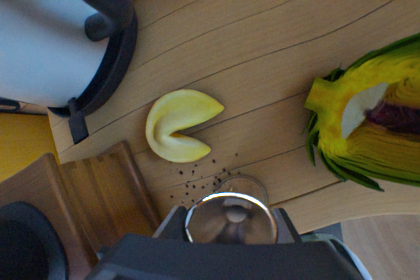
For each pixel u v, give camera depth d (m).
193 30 0.176
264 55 0.161
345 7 0.136
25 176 0.119
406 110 0.095
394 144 0.095
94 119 0.221
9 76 0.122
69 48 0.135
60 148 0.248
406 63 0.098
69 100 0.180
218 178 0.183
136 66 0.197
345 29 0.137
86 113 0.211
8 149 0.556
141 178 0.204
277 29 0.153
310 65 0.149
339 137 0.115
